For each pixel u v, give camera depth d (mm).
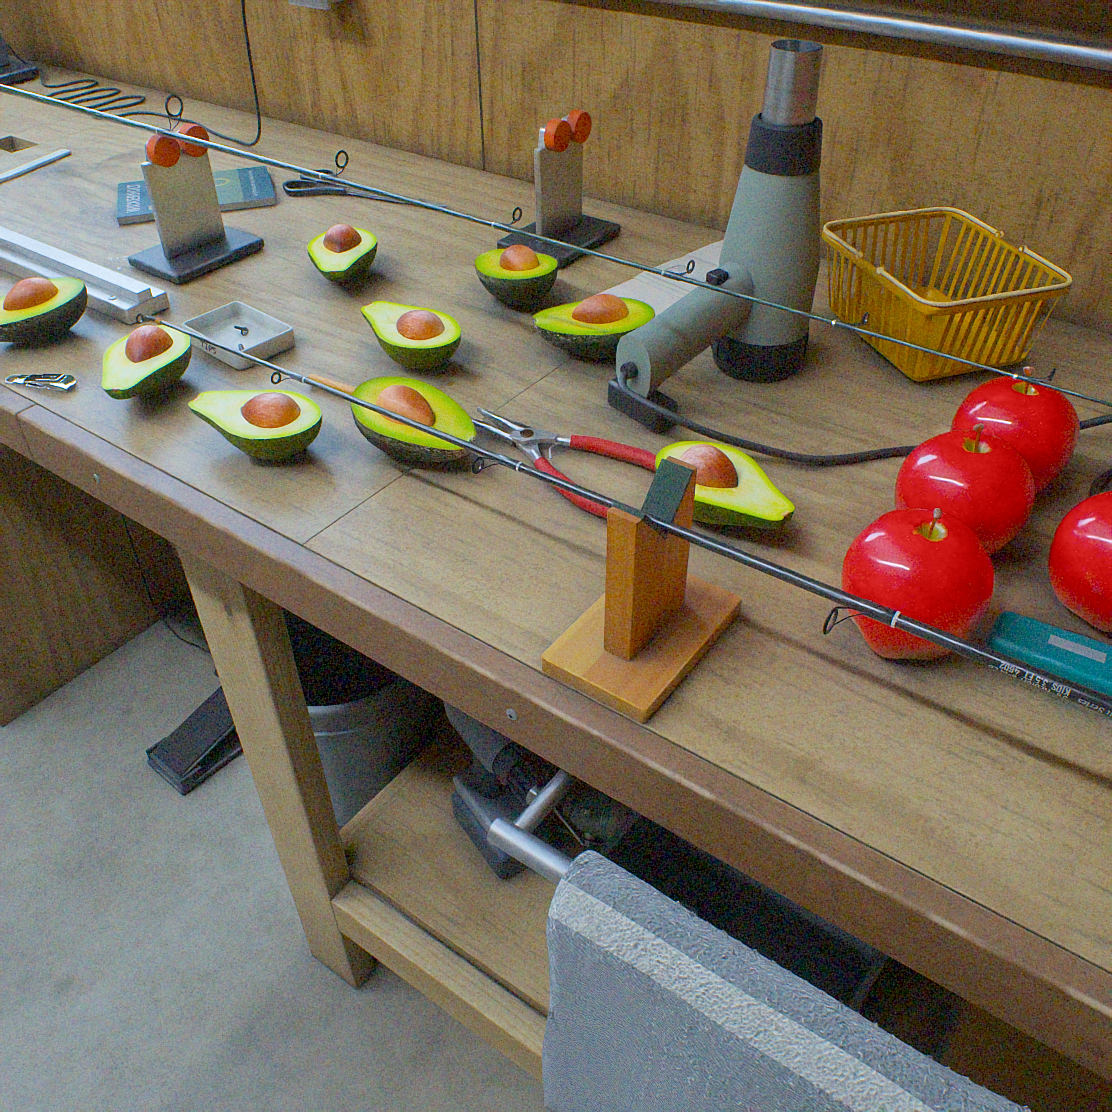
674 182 1060
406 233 1054
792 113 694
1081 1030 431
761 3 886
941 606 526
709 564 640
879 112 898
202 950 1394
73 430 766
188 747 1613
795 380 816
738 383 813
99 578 1756
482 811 1183
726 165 1015
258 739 1051
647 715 537
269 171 1206
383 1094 1245
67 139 1313
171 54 1430
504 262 898
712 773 514
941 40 817
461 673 584
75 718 1721
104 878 1481
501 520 676
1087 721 538
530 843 549
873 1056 451
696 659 570
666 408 746
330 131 1323
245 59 1345
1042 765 516
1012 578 628
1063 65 793
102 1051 1285
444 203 1119
